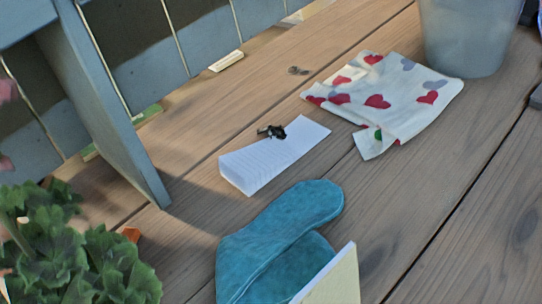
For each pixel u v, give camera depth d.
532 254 0.382
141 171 0.470
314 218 0.449
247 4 0.695
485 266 0.385
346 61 0.690
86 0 0.340
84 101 0.464
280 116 0.613
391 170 0.499
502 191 0.445
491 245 0.400
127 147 0.444
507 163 0.472
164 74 0.636
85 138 0.581
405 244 0.422
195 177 0.551
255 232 0.455
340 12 0.828
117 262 0.294
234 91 0.683
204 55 0.676
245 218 0.486
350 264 0.294
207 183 0.539
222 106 0.658
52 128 0.538
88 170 0.604
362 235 0.440
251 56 0.758
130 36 0.568
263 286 0.405
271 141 0.566
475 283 0.375
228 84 0.702
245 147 0.551
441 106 0.547
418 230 0.431
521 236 0.399
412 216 0.445
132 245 0.302
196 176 0.552
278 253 0.415
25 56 0.475
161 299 0.425
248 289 0.406
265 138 0.583
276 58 0.736
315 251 0.412
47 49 0.454
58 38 0.380
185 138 0.616
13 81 0.202
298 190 0.492
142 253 0.474
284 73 0.696
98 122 0.475
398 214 0.451
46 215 0.270
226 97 0.675
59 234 0.276
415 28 0.733
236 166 0.515
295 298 0.264
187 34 0.636
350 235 0.443
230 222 0.486
